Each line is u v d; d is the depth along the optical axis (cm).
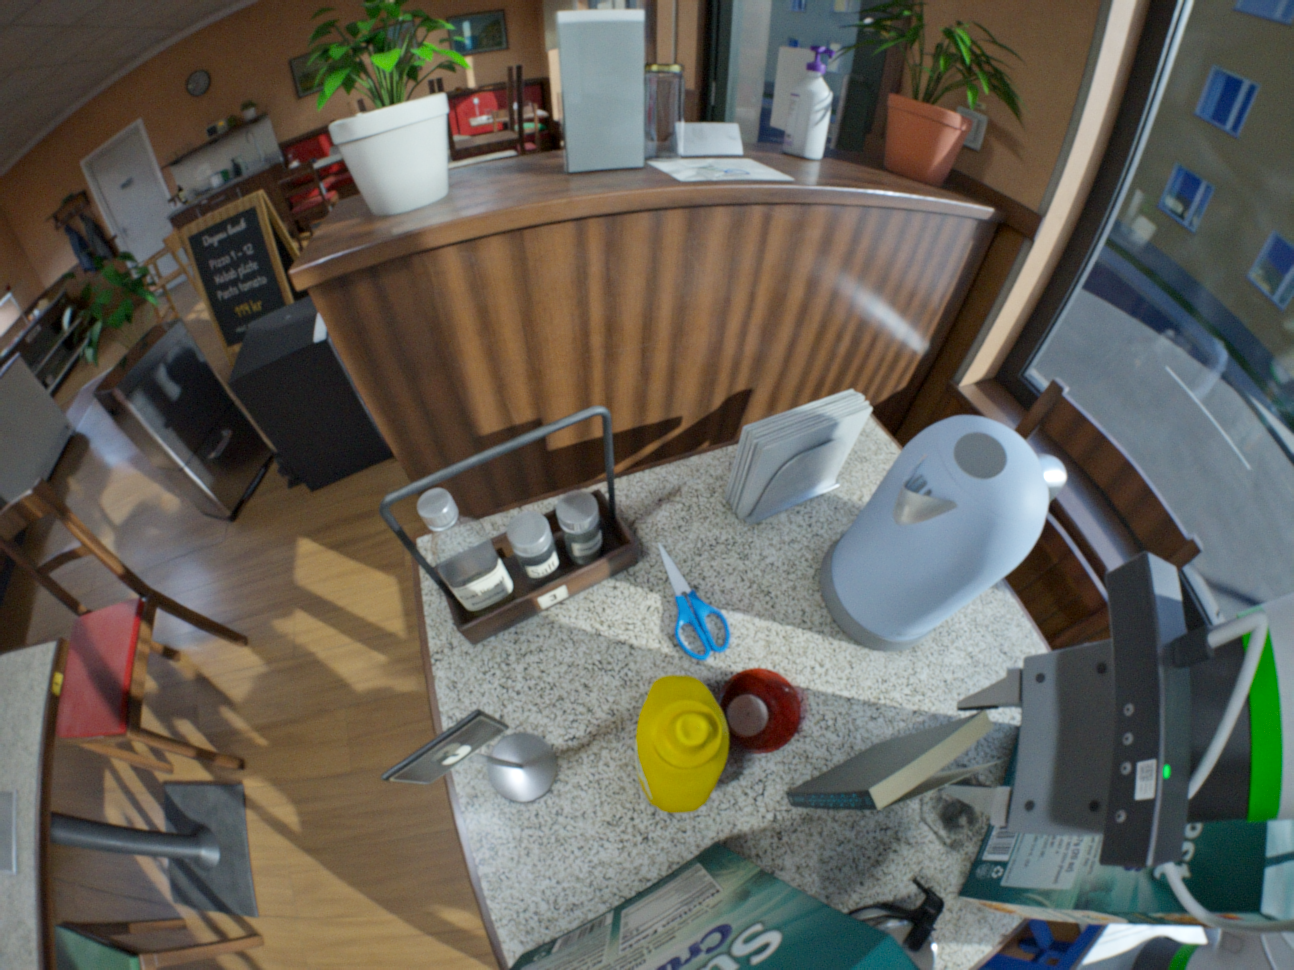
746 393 80.4
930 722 36.3
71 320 267.9
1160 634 9.0
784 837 31.4
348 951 63.5
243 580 126.0
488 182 50.1
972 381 90.8
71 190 183.4
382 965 62.9
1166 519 37.9
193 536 136.8
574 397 68.0
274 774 89.4
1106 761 12.2
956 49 36.8
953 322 82.8
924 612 34.0
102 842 38.1
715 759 23.3
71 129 136.3
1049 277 67.7
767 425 43.4
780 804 33.3
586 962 18.1
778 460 44.4
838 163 62.1
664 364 68.7
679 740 21.0
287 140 307.3
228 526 139.9
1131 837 6.4
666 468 56.6
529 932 26.8
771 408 86.4
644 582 47.1
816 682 39.9
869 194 51.9
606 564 44.5
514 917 27.6
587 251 49.9
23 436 135.1
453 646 42.8
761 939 11.8
